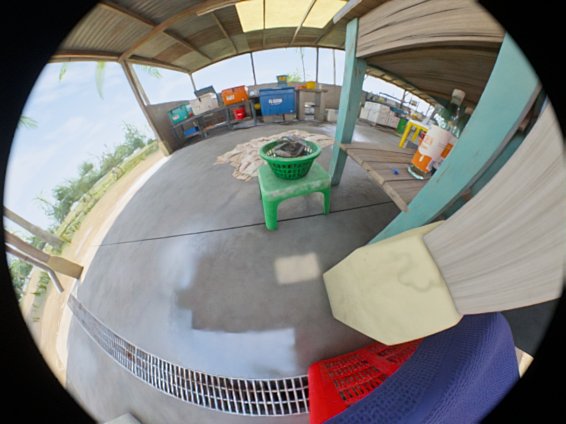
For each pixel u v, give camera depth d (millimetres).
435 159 221
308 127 1732
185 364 155
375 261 132
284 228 517
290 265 414
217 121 2769
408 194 250
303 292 351
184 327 244
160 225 554
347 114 368
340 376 115
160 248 450
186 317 270
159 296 298
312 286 361
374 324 110
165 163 1429
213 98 1525
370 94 2863
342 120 403
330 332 258
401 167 351
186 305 299
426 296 61
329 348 225
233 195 675
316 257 428
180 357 167
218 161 1026
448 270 50
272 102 1790
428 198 164
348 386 82
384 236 320
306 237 484
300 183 394
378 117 2206
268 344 243
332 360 185
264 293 352
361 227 495
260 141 1211
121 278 298
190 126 2393
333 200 609
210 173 891
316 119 2355
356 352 190
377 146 488
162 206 675
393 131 2370
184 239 490
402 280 91
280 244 470
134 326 177
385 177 300
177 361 153
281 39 1497
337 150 519
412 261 85
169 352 166
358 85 270
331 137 1341
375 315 111
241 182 754
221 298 334
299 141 345
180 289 335
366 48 137
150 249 442
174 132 1696
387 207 561
